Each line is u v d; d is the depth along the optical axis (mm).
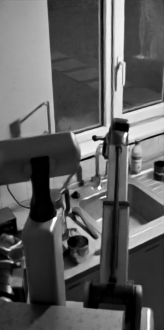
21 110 1732
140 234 2090
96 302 1266
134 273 2136
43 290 1105
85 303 1282
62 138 988
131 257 2070
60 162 1019
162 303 2394
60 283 1145
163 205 2299
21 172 1016
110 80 2439
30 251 1047
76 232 2115
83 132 2511
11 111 1709
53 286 1097
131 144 2587
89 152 2405
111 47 2353
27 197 2313
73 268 1895
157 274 2252
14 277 1335
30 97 1731
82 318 1075
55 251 1056
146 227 2133
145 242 2047
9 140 969
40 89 1742
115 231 1341
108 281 1295
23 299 1323
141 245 2039
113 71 2407
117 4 2239
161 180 2513
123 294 1265
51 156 982
